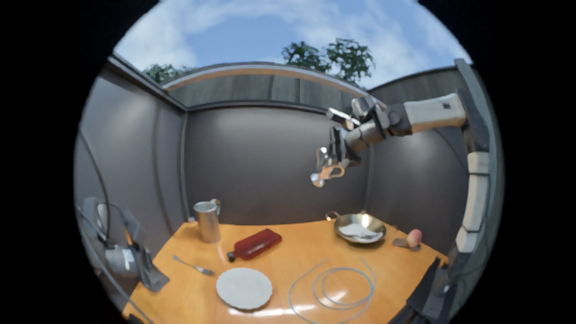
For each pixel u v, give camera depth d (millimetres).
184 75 391
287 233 555
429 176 294
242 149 540
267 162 573
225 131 509
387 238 420
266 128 550
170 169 382
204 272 236
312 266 339
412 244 260
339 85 335
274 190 598
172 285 117
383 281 195
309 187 635
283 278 286
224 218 560
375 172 689
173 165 407
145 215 186
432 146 259
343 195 691
